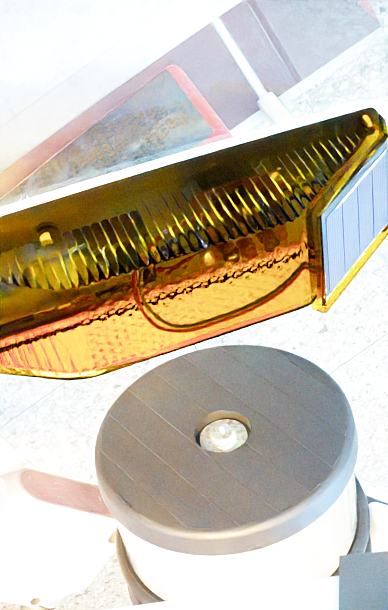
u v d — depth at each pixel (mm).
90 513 405
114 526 413
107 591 1974
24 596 420
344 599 98
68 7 320
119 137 599
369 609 95
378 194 364
